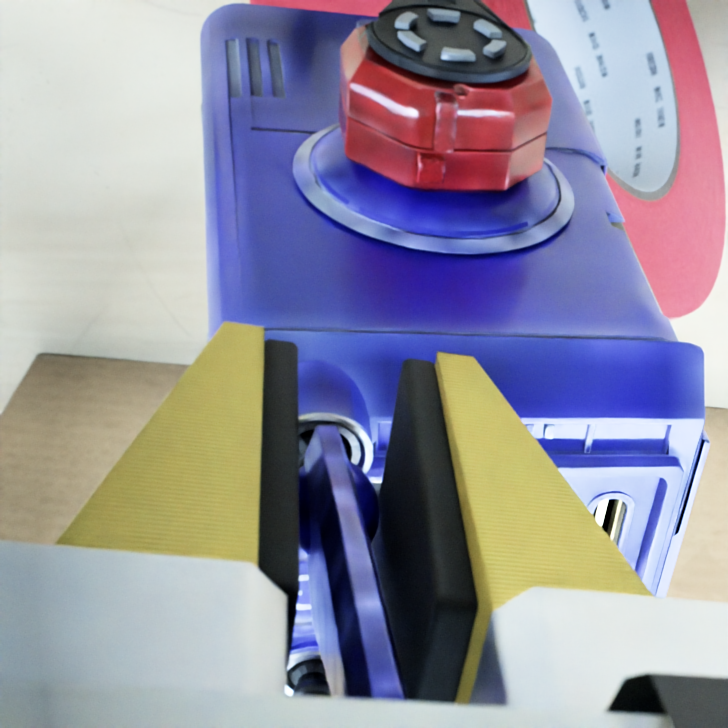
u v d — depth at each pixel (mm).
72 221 479
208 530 58
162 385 523
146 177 458
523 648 51
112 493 58
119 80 428
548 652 50
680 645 53
